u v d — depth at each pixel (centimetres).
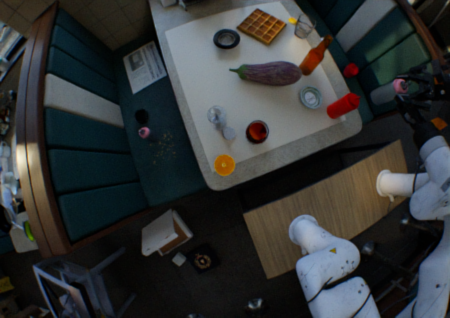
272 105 64.8
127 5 71.6
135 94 94.9
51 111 42.0
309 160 139.3
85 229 44.4
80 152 53.9
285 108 64.8
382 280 131.4
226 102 64.8
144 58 95.4
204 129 64.3
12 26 29.1
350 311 25.7
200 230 136.3
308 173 138.8
